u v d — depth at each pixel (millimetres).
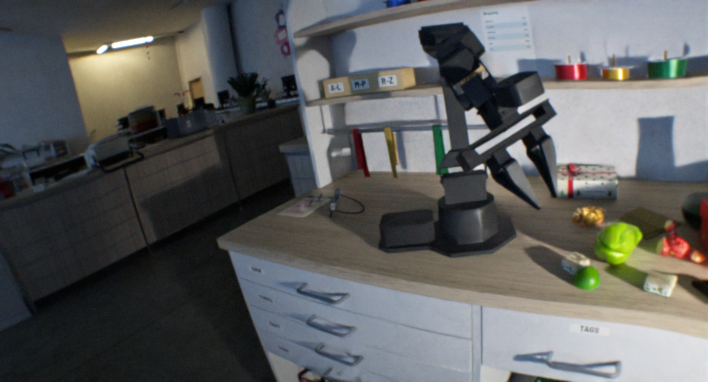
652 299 506
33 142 8384
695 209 642
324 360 1052
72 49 10500
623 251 588
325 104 1296
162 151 3601
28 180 6613
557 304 577
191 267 3126
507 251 772
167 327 2269
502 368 708
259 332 1220
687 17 768
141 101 13303
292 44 1284
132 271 3191
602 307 529
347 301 899
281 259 955
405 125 1382
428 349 806
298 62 1306
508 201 1014
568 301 569
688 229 663
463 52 494
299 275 970
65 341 2177
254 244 1033
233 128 4293
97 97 11788
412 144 1392
